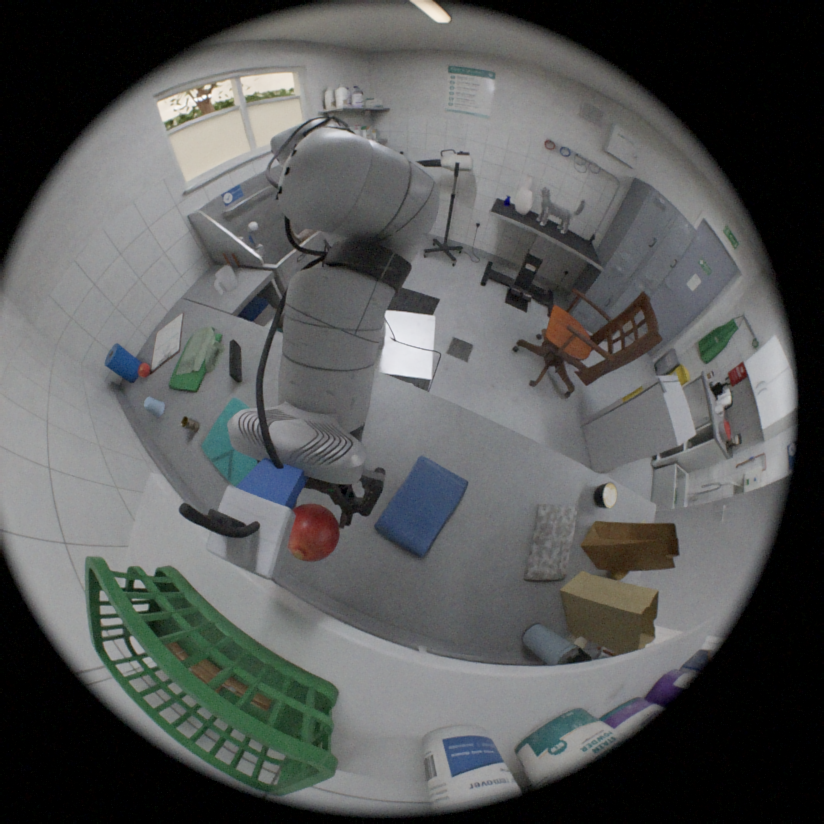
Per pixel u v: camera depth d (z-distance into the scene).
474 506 0.559
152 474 0.150
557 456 0.598
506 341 1.854
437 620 0.440
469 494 0.572
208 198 0.728
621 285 1.272
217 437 0.613
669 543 0.219
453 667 0.097
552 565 0.455
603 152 0.515
